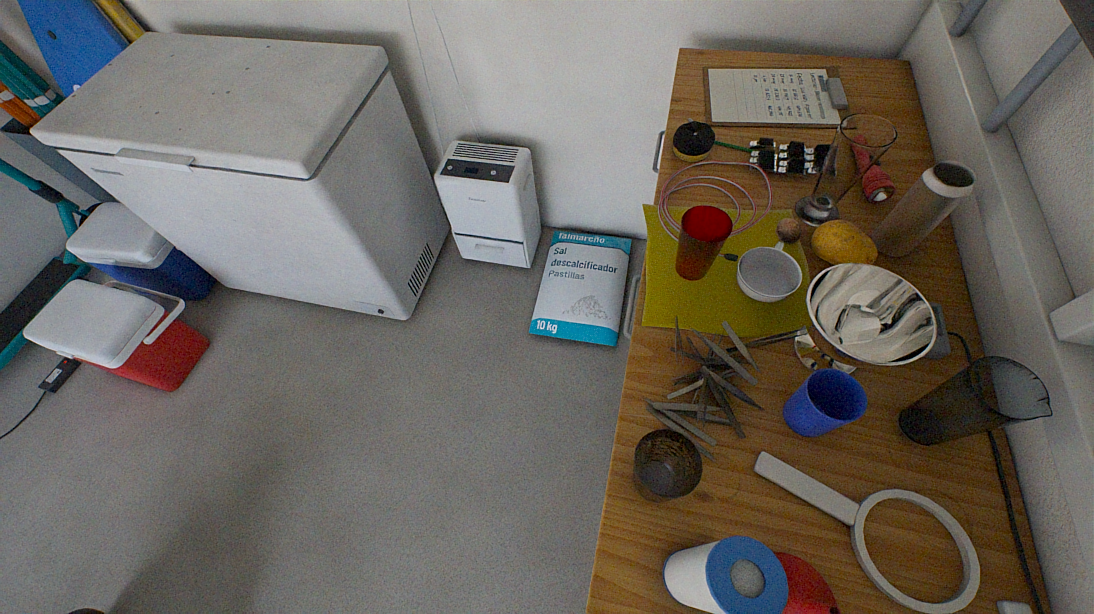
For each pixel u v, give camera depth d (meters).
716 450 0.659
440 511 1.472
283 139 1.161
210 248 1.663
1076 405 0.509
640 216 1.856
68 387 1.824
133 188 1.418
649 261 0.836
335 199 1.259
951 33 0.866
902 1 1.048
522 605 1.323
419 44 1.437
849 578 0.568
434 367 1.737
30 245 2.100
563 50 1.341
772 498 0.621
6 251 2.024
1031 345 0.576
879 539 0.587
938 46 0.893
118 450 1.669
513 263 1.884
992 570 0.560
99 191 2.138
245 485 1.566
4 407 1.801
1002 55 0.778
